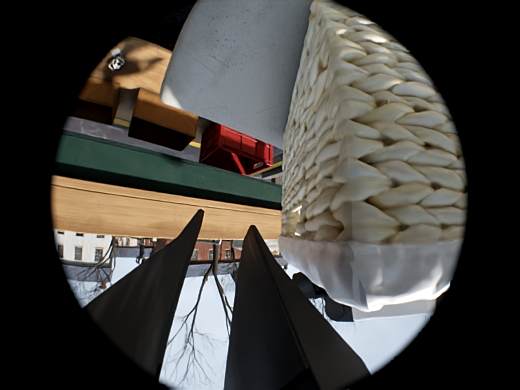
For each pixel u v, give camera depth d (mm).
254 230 95
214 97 246
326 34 100
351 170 75
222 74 206
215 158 1273
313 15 125
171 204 551
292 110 235
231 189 735
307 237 127
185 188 619
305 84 155
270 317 58
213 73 204
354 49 92
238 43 166
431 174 74
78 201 398
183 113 938
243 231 704
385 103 82
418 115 82
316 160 116
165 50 623
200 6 127
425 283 58
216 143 1020
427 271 59
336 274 69
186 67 194
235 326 78
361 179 74
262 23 145
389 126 79
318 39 120
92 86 673
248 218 727
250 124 309
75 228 386
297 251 139
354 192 72
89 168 446
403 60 95
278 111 272
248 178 797
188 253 59
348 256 66
